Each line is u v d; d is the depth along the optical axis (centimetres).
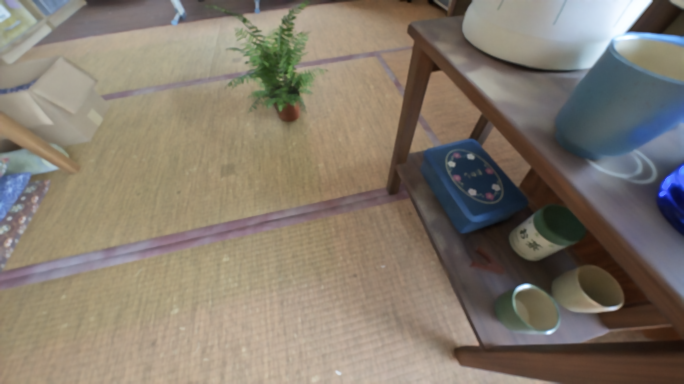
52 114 79.2
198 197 73.4
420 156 60.9
